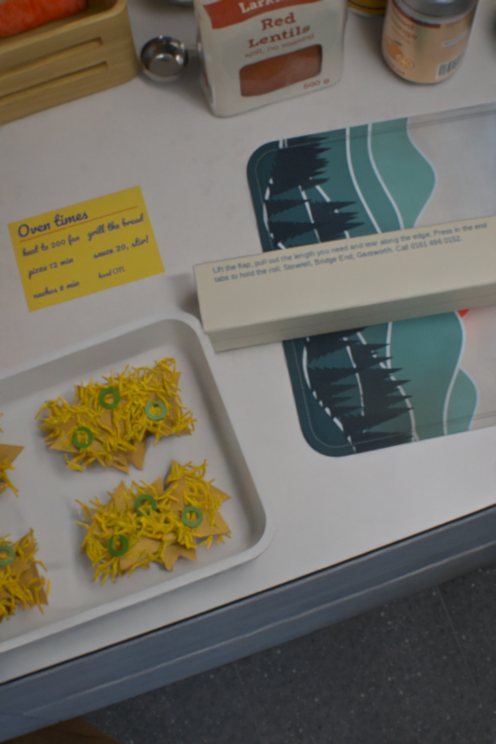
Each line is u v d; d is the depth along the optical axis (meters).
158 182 0.939
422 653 1.709
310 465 0.872
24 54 0.875
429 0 0.852
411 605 1.729
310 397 0.884
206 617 1.045
